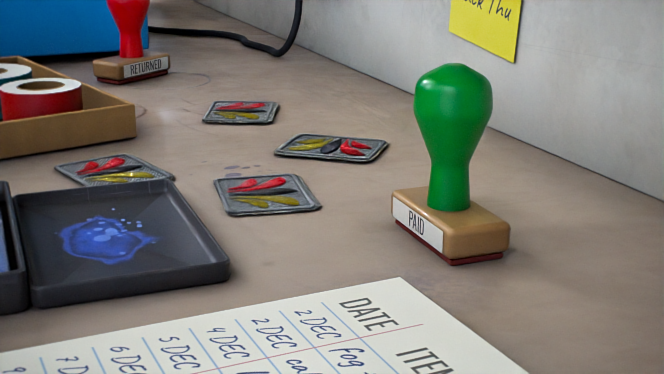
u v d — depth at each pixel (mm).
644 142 449
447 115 361
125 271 353
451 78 362
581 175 482
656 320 323
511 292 344
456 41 597
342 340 280
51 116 509
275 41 877
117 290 335
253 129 567
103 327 316
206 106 624
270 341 279
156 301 335
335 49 776
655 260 374
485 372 262
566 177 478
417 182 469
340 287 348
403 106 627
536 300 338
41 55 753
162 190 443
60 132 514
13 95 522
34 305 328
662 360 296
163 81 701
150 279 338
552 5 502
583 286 350
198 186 461
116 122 532
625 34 452
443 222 368
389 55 686
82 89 590
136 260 364
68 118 515
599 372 288
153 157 509
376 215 423
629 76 453
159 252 371
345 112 610
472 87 361
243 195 444
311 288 347
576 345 305
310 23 820
